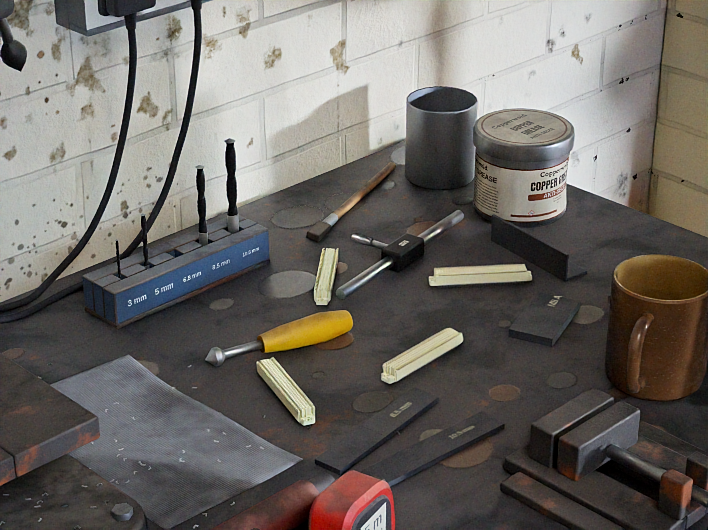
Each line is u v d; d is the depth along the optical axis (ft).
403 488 3.944
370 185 5.439
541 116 5.286
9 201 4.715
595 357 4.493
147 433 4.153
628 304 4.193
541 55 6.307
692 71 6.813
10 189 4.703
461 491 3.933
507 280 4.850
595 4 6.447
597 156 6.823
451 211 5.318
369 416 4.228
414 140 5.432
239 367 4.446
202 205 4.805
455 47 5.919
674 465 3.962
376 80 5.673
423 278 4.905
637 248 5.082
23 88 4.616
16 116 4.631
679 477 3.742
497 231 5.087
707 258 5.021
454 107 5.569
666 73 6.915
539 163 5.111
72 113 4.771
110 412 4.240
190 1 4.747
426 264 4.986
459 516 3.844
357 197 5.356
